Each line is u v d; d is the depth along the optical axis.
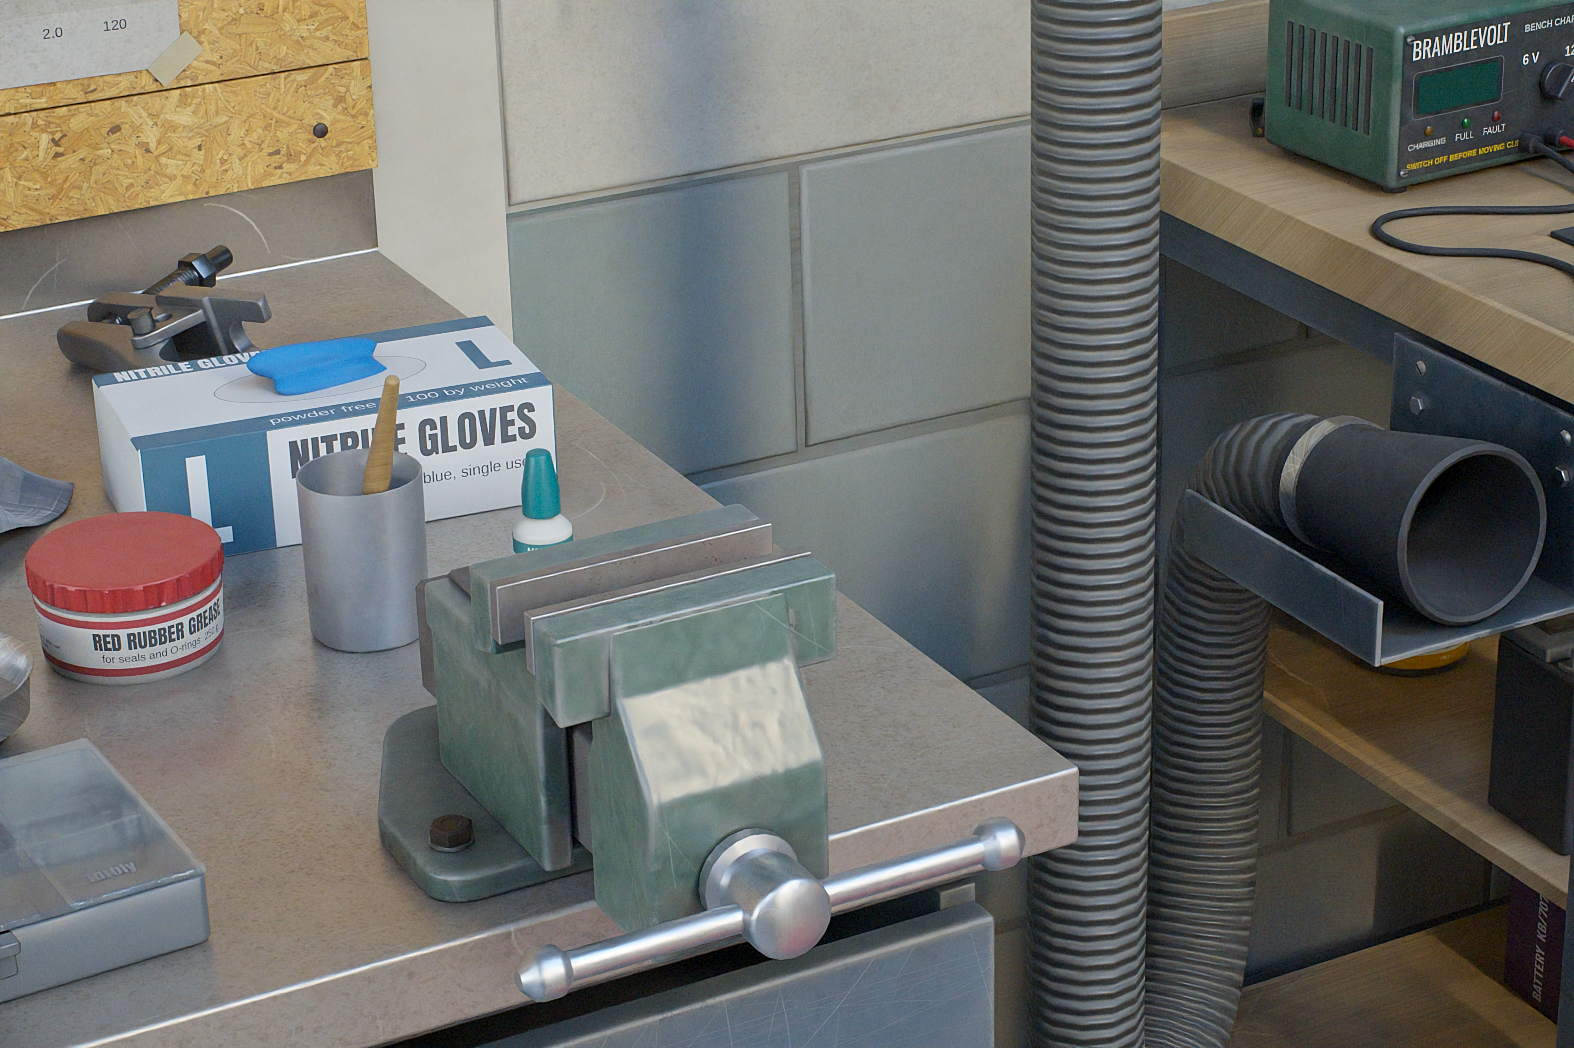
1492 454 2.001
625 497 1.838
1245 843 2.340
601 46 2.286
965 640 2.611
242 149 2.150
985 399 2.541
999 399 2.547
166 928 1.394
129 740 1.582
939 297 2.489
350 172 2.208
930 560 2.568
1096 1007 2.141
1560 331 2.040
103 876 1.387
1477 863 2.966
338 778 1.542
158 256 2.165
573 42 2.275
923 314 2.488
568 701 1.316
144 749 1.574
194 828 1.501
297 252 2.210
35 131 2.081
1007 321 2.526
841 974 1.556
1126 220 1.965
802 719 1.347
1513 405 2.081
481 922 1.419
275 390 1.810
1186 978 2.329
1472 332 2.109
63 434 1.943
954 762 1.542
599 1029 1.505
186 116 2.124
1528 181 2.312
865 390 2.486
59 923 1.367
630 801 1.328
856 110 2.399
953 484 2.554
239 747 1.573
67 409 1.980
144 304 2.027
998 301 2.516
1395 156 2.270
